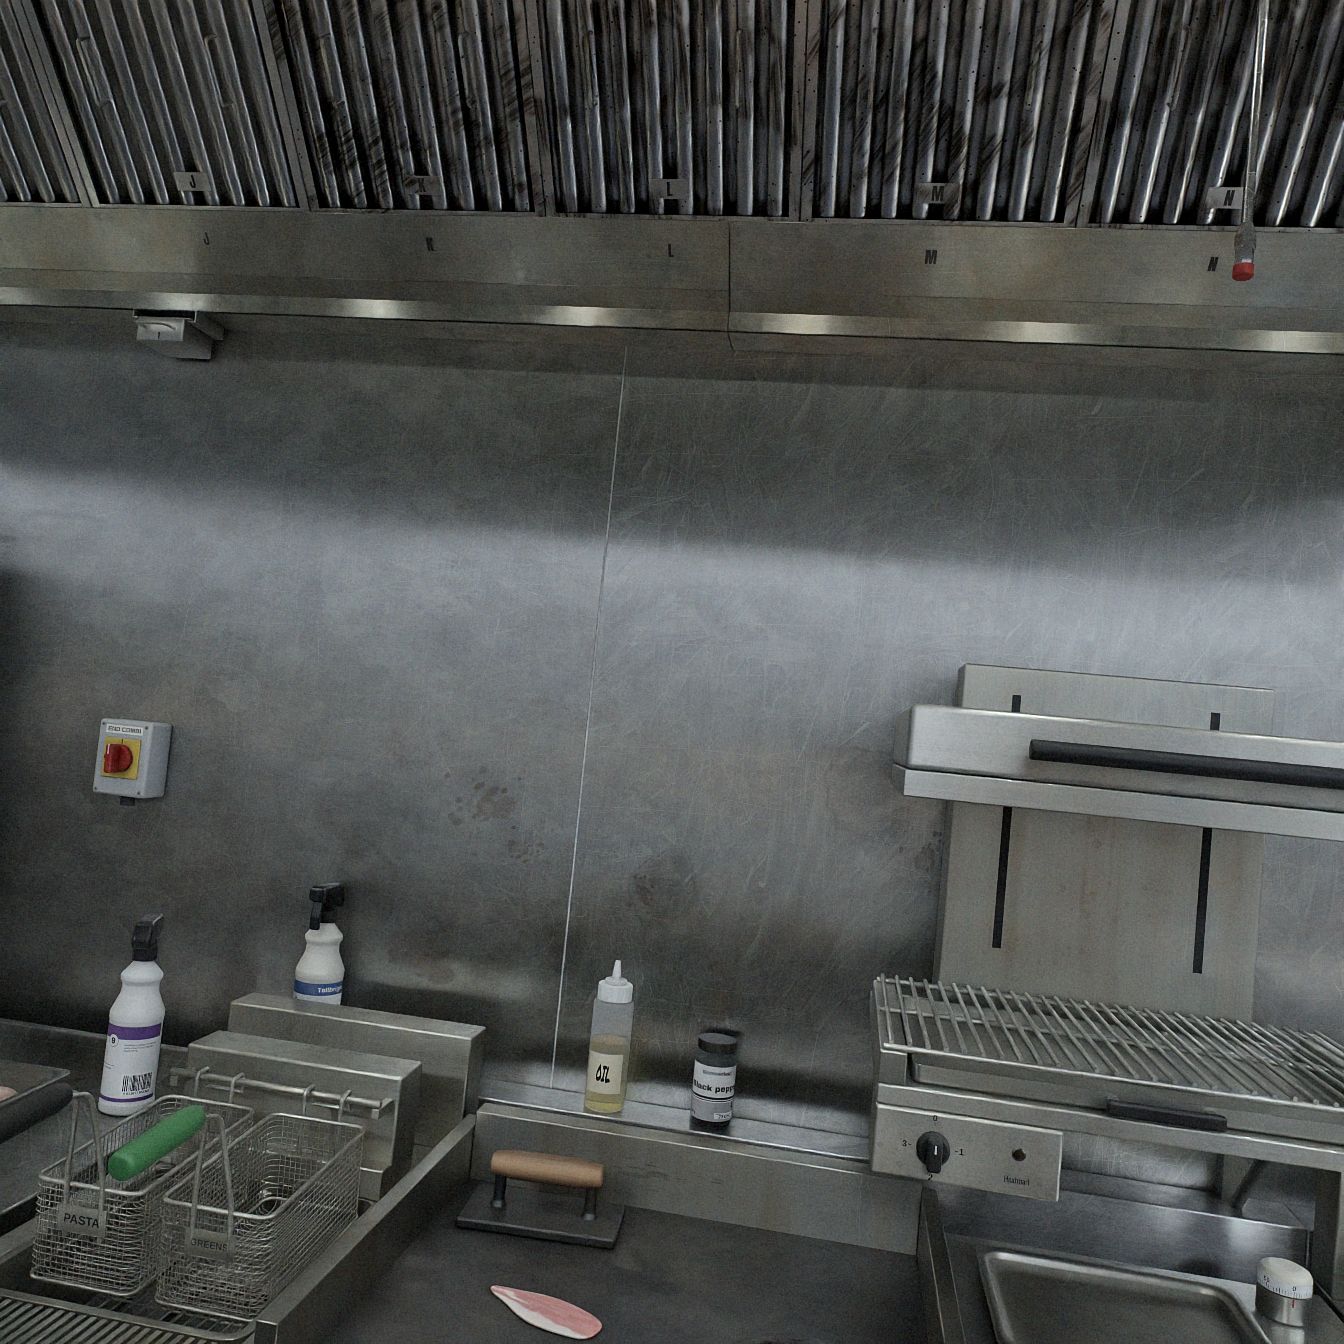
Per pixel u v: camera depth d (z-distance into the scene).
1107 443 1.739
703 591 1.827
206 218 1.836
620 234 1.725
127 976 1.690
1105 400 1.744
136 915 1.951
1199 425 1.719
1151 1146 1.659
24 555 2.036
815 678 1.788
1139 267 1.614
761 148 1.652
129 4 1.658
